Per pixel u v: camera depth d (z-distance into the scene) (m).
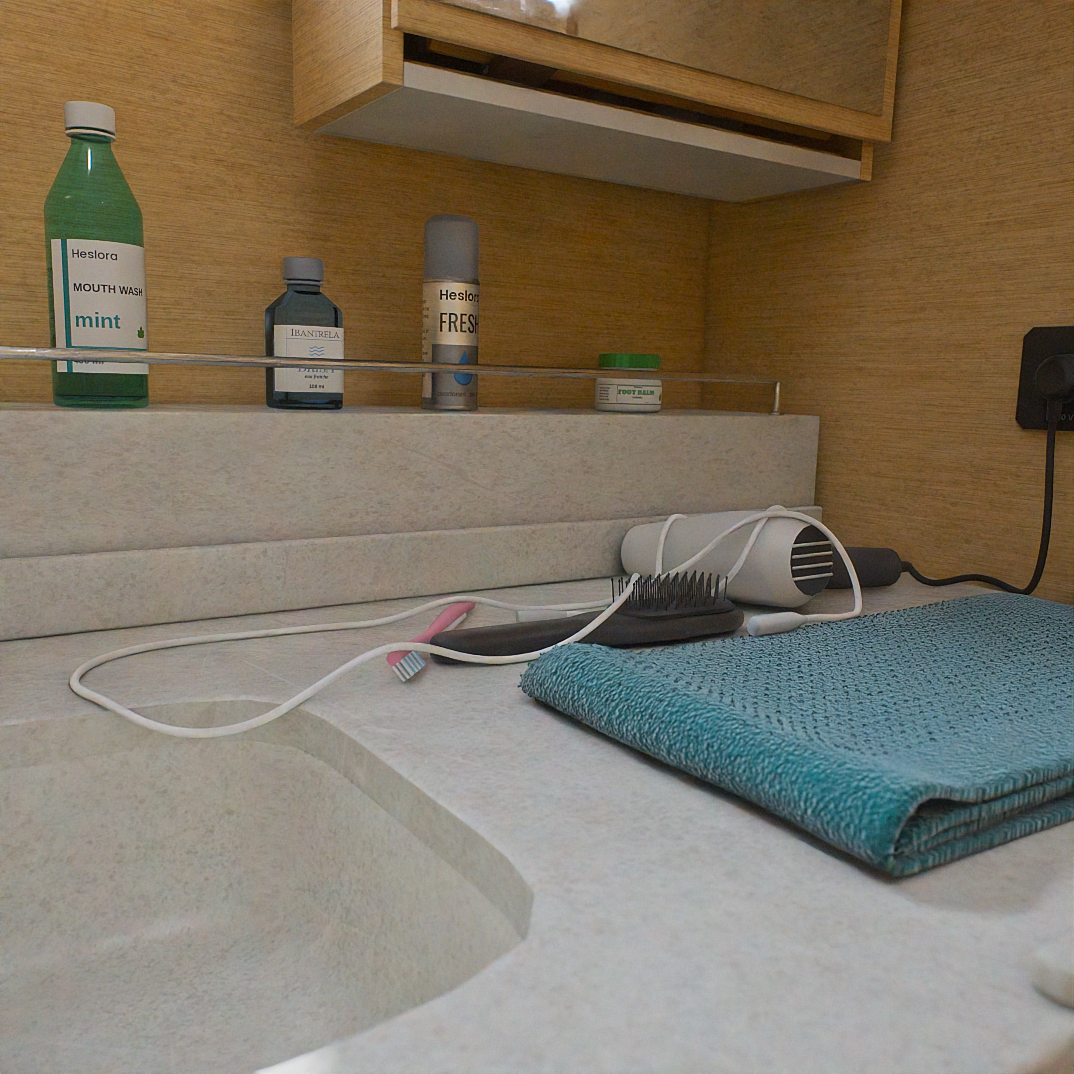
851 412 1.008
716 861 0.358
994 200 0.870
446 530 0.787
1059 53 0.817
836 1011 0.274
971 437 0.901
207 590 0.684
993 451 0.885
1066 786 0.400
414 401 0.965
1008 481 0.875
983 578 0.890
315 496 0.731
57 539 0.640
